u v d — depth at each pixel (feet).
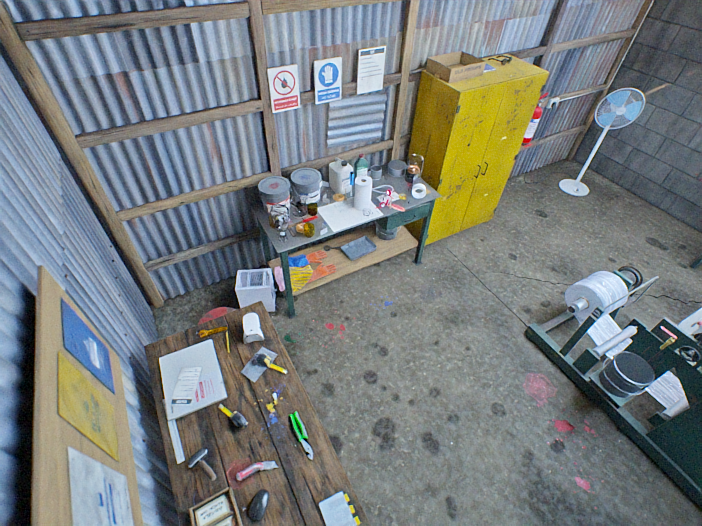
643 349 7.308
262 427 5.508
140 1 6.187
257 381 5.997
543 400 8.813
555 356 9.315
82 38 6.114
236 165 8.908
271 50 7.660
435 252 12.141
